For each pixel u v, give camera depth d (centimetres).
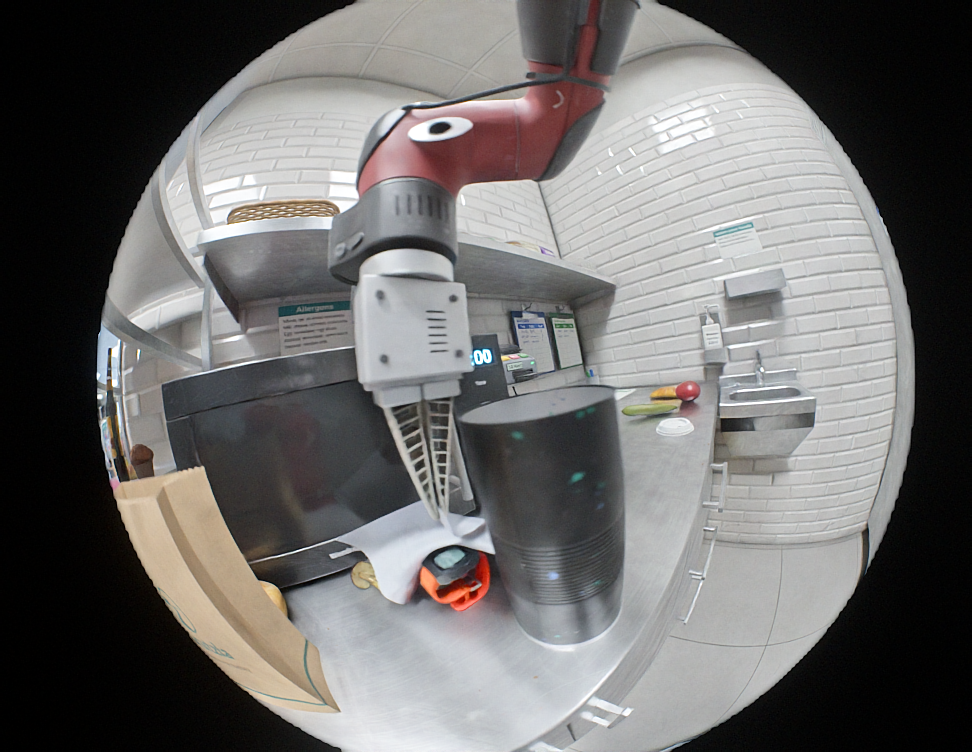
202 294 29.1
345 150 53.5
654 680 27.9
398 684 7.5
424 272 14.0
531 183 123.7
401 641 12.4
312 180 47.8
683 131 57.1
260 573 13.1
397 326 13.8
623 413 67.9
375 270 13.1
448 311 16.2
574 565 10.6
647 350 105.1
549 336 115.4
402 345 14.1
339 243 13.8
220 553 5.9
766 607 28.3
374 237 12.4
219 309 33.7
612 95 70.9
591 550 10.7
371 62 38.4
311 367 22.1
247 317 39.8
